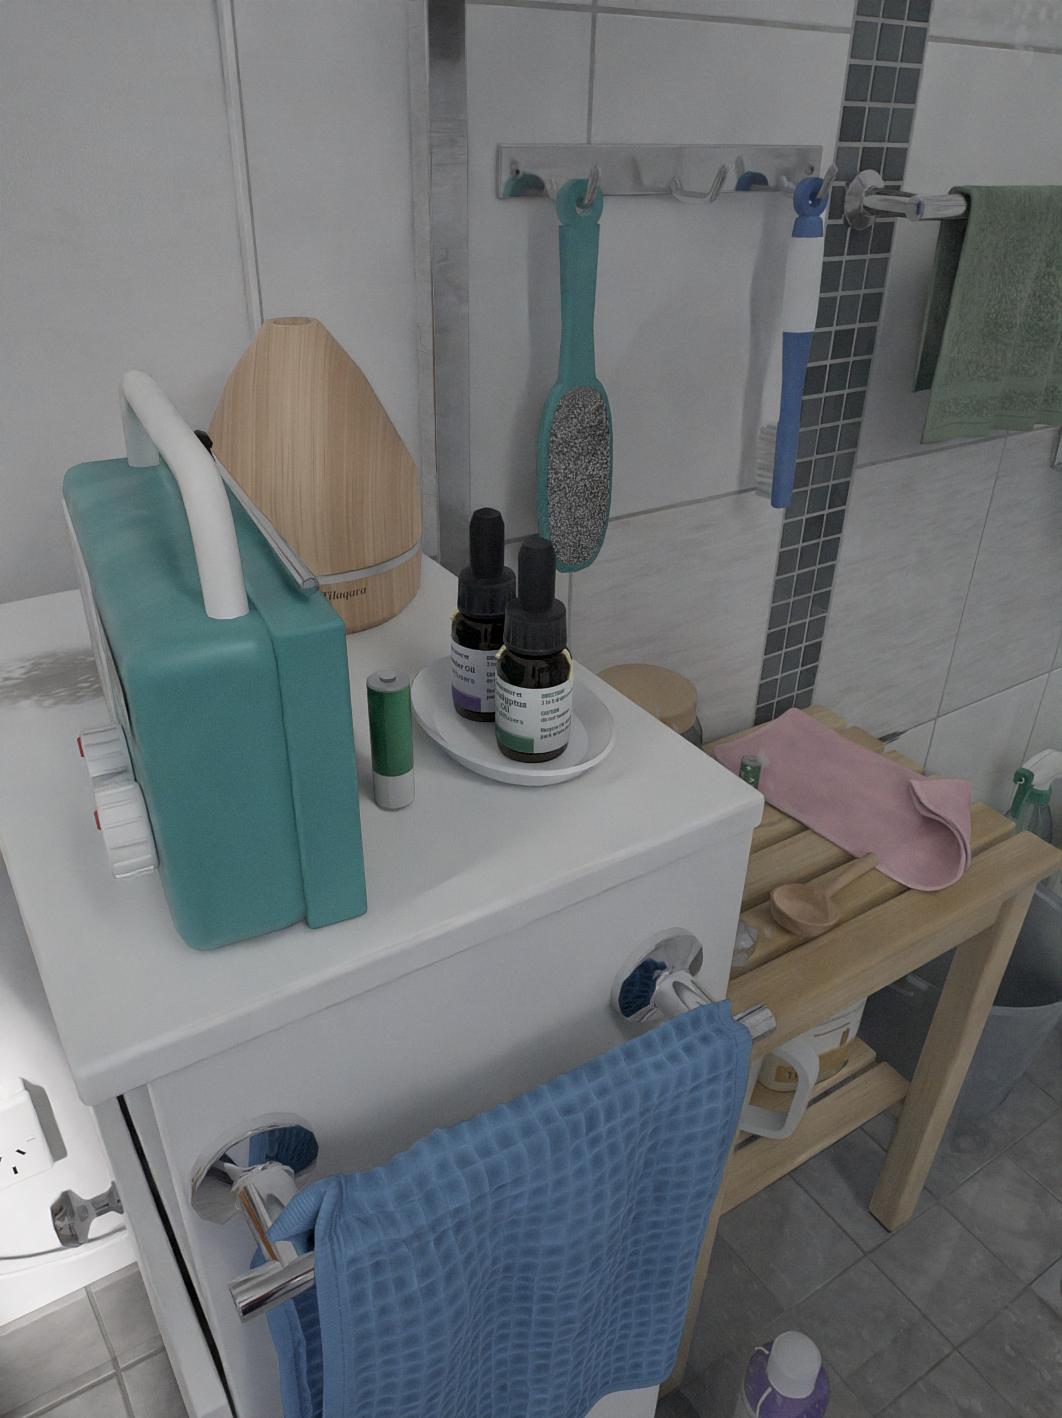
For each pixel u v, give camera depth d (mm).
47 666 453
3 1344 755
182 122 482
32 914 316
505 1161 313
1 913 611
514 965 349
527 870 339
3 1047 653
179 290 514
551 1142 321
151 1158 454
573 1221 336
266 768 275
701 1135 362
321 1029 312
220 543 259
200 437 376
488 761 387
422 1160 306
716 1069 353
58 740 401
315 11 482
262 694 265
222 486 263
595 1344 393
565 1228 336
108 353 509
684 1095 351
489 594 384
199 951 304
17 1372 776
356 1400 314
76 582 550
